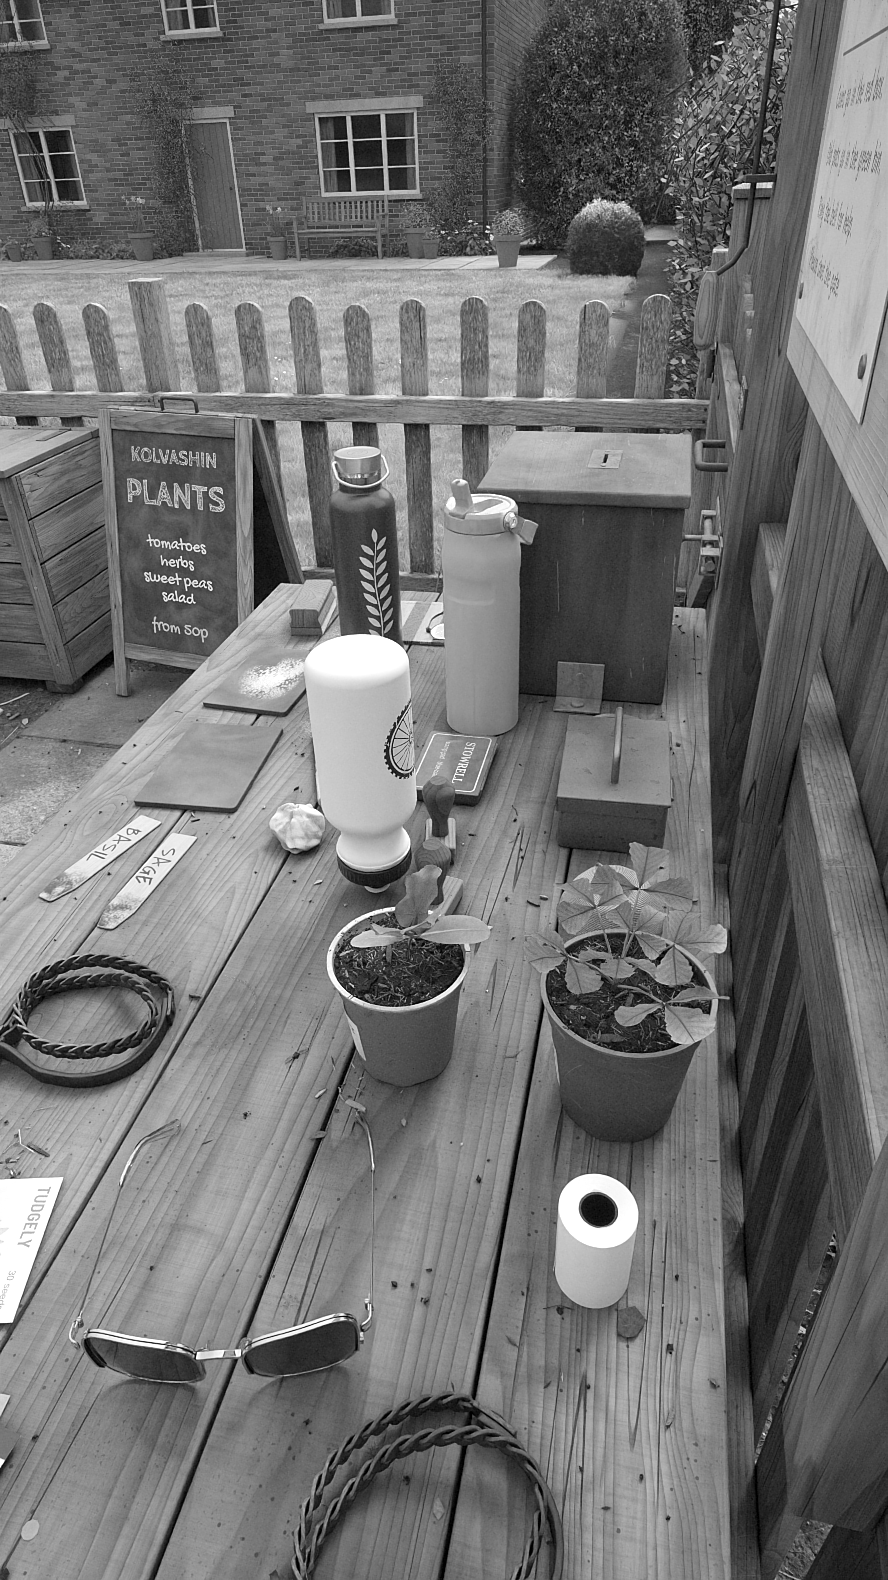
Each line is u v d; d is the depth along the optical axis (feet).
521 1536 1.300
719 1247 1.636
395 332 27.323
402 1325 1.543
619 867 2.187
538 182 53.972
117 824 2.768
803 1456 1.257
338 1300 1.580
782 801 2.600
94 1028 2.104
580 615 3.143
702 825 2.671
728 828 4.934
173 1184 1.772
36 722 8.685
